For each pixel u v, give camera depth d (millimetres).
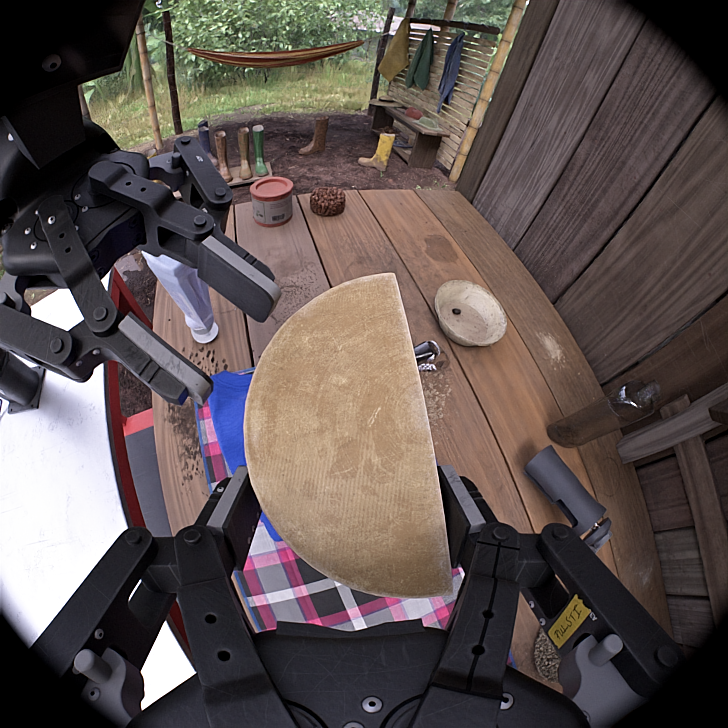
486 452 365
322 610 240
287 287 443
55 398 264
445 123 2148
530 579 60
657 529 321
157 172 98
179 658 157
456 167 2293
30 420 234
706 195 172
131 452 685
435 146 2291
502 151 539
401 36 1849
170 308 391
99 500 227
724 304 196
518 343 468
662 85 145
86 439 256
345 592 255
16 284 51
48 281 65
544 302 539
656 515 331
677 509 284
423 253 536
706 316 232
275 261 467
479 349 446
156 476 674
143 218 88
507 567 55
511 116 470
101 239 71
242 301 110
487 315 466
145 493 640
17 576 121
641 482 380
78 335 63
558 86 315
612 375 447
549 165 442
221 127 2640
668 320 307
